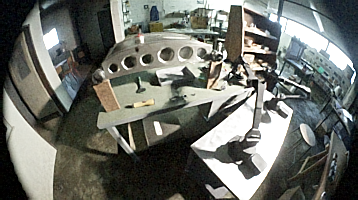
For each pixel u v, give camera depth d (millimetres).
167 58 660
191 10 4019
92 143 1275
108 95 591
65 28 2382
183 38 727
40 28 543
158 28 4013
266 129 700
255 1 3938
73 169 934
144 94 801
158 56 602
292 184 785
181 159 1232
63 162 949
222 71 974
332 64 1949
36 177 385
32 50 539
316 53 2933
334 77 2028
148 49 551
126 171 1080
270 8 3986
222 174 507
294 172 900
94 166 1048
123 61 546
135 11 3452
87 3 2232
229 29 1093
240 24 914
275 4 2834
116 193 873
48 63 1027
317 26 1650
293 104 1961
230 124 744
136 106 691
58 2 1146
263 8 4533
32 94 876
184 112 1526
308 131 738
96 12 2737
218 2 4054
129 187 951
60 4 1388
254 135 496
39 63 772
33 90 864
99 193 823
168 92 819
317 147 1043
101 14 2910
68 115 1596
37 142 650
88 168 1009
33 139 581
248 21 1092
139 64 592
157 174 1093
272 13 4845
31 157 439
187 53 680
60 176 783
